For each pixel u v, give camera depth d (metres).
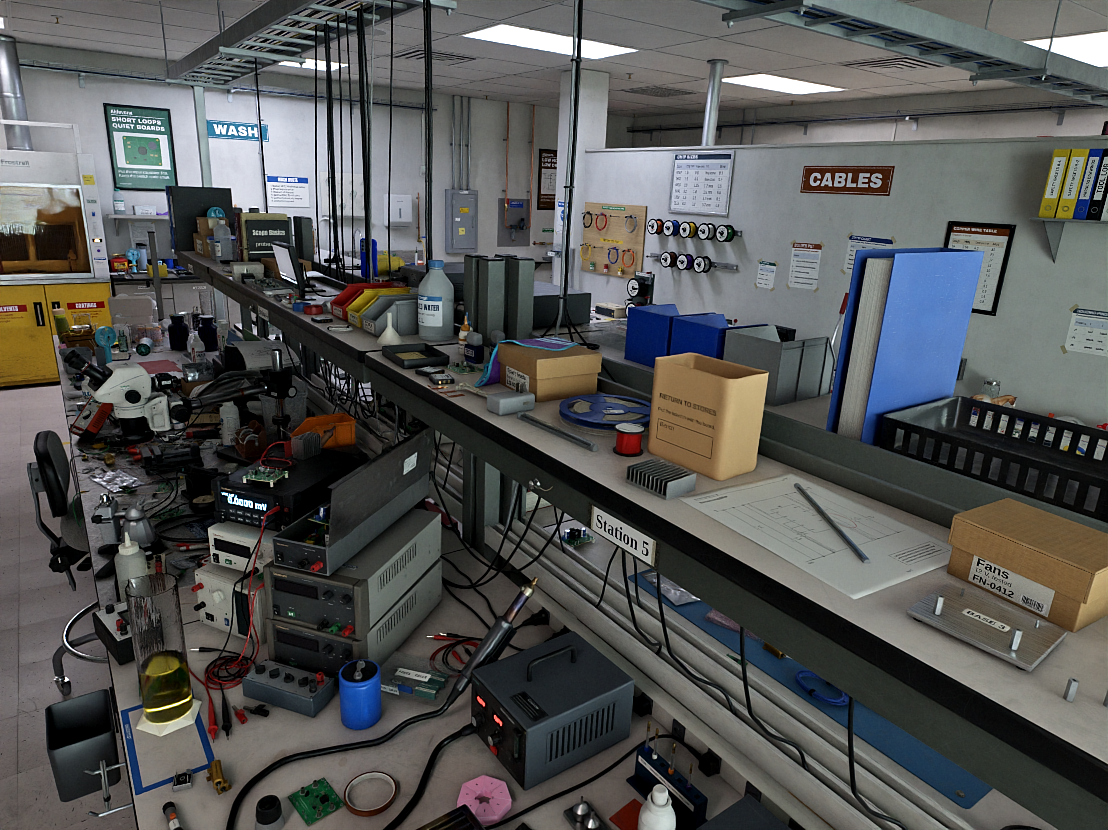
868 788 1.177
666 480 0.960
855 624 0.697
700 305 5.346
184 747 1.292
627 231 5.799
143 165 6.660
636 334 1.713
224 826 1.139
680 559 0.904
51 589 3.210
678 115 8.992
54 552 2.419
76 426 2.667
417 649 1.593
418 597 1.642
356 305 2.045
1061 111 5.652
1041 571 0.712
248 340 3.647
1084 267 3.347
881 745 1.370
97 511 1.858
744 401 1.015
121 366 2.223
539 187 9.101
